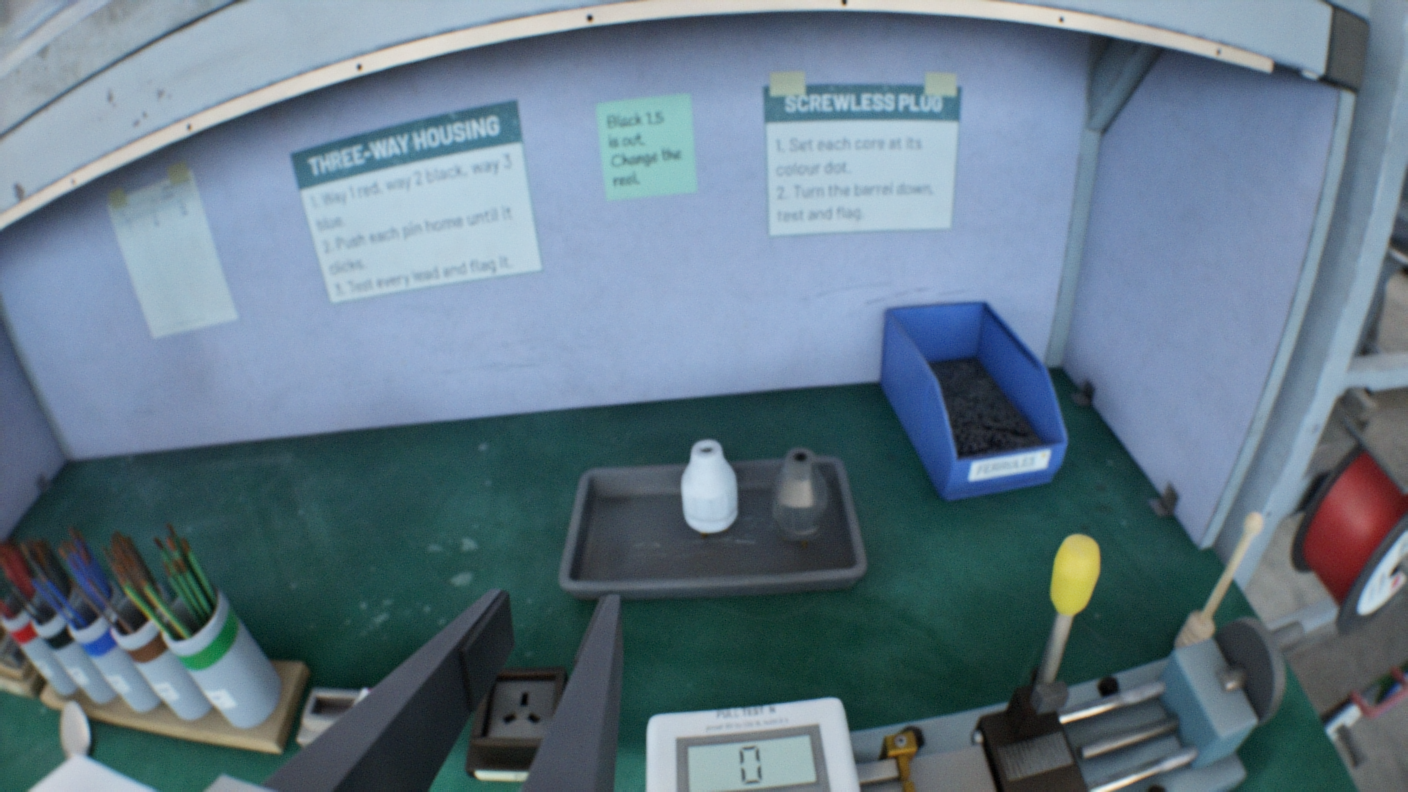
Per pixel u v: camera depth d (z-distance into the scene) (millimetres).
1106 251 510
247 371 570
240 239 496
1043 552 429
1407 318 2305
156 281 504
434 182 491
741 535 466
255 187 473
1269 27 209
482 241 523
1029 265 558
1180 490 430
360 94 445
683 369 601
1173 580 389
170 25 190
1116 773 277
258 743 322
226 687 308
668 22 440
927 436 501
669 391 613
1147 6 212
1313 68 217
